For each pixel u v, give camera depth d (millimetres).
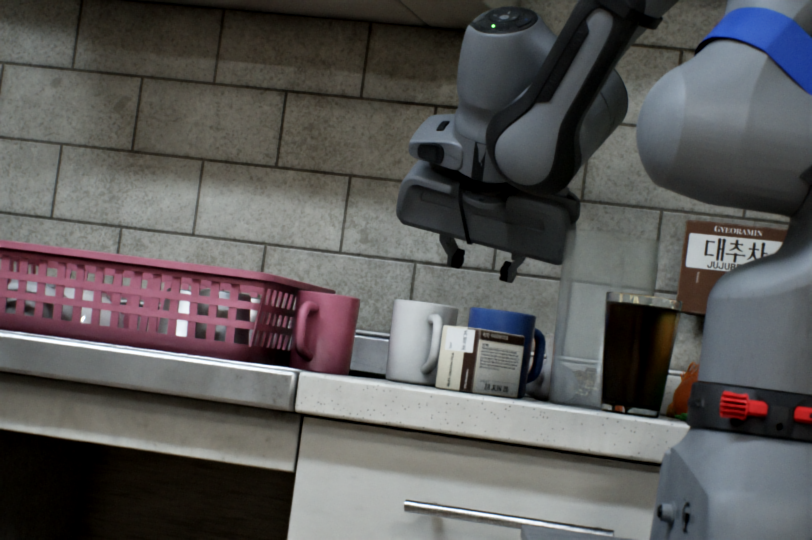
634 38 1915
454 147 2128
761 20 1560
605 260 2476
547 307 2489
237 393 1957
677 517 1532
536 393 2207
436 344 2124
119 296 2163
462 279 2517
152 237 2619
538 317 2490
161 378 1977
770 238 2338
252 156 2595
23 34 2685
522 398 2238
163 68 2634
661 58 2480
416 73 2553
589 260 2481
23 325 2190
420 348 2157
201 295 2188
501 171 2004
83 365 1997
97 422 2028
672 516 1538
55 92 2668
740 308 1534
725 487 1460
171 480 2598
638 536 1888
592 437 1872
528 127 1968
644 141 1553
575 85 1934
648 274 2462
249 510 2570
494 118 1999
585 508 1901
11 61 2686
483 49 2050
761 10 1568
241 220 2592
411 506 1896
